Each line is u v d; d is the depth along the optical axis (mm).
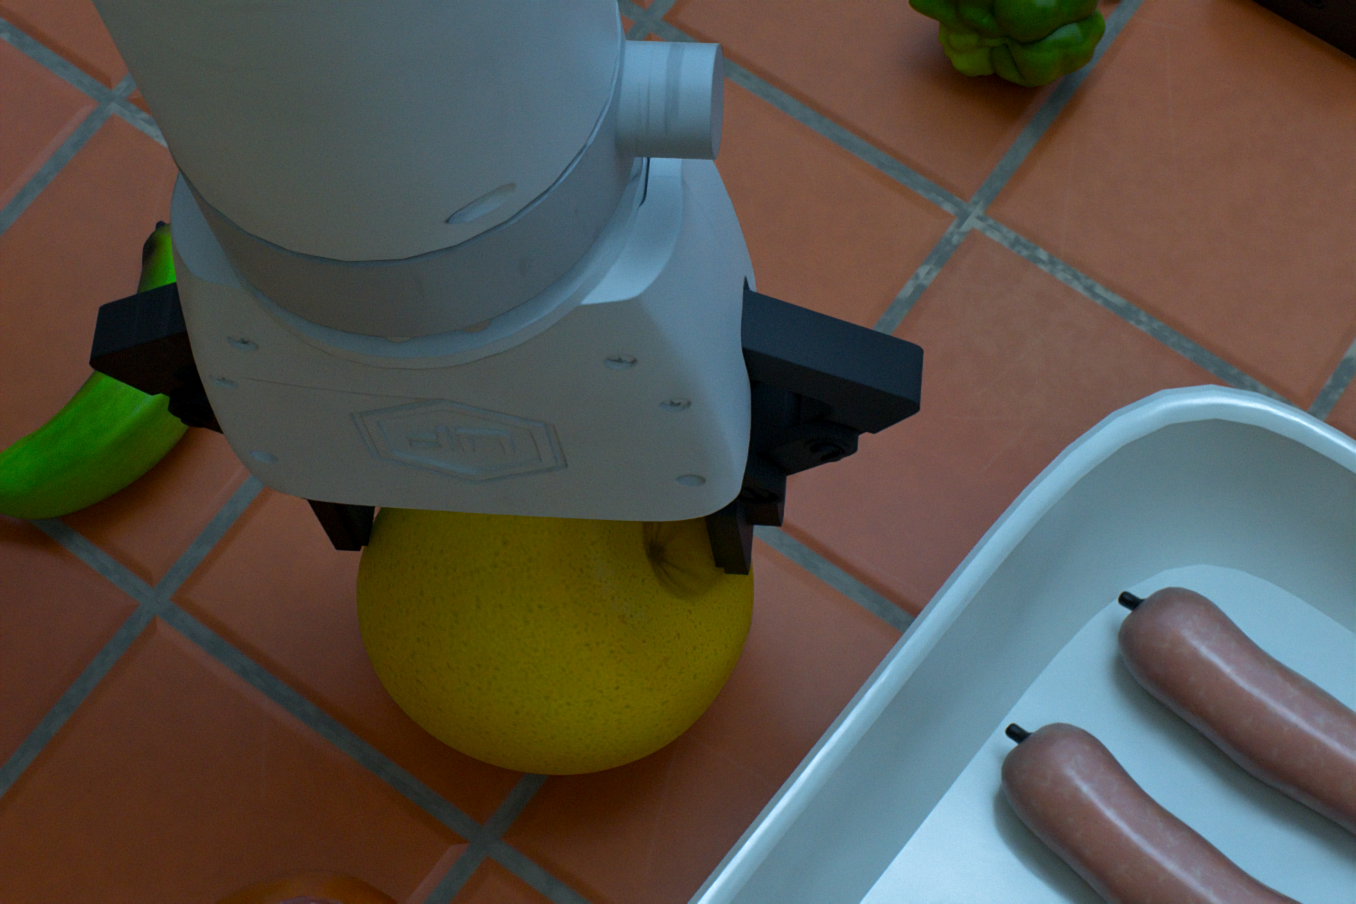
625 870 670
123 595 710
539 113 439
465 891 670
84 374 739
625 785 679
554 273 480
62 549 717
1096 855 636
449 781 683
